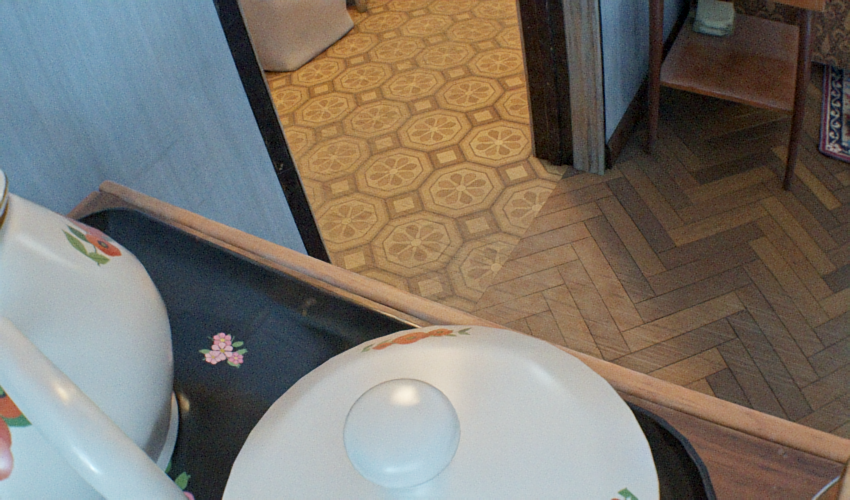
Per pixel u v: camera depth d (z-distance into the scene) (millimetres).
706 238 1253
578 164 1489
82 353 171
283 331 266
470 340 137
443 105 1830
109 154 435
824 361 966
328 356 251
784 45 1398
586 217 1375
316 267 295
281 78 2191
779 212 1257
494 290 1277
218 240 326
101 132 424
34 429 156
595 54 1262
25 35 349
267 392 243
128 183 456
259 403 240
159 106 462
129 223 340
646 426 189
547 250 1327
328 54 2258
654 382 215
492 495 105
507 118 1718
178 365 262
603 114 1365
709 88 1305
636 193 1399
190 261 309
